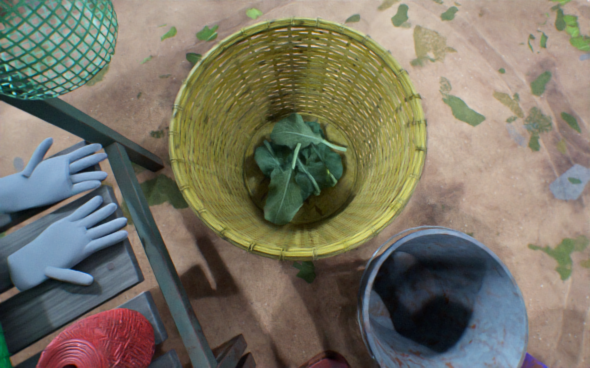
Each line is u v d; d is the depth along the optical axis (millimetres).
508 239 743
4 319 476
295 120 733
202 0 942
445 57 885
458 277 617
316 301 705
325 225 706
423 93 852
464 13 925
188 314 500
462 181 783
